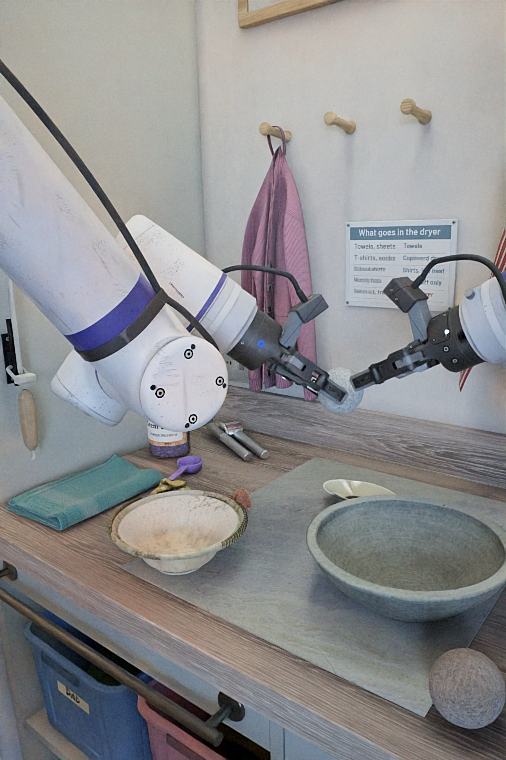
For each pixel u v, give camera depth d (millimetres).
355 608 678
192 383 585
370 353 1114
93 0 1006
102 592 726
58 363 1055
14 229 480
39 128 963
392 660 592
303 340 1129
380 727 513
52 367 1046
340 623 652
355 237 1074
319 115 1075
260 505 945
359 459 1131
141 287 556
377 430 1117
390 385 1102
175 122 1194
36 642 948
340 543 738
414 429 1068
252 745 904
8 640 991
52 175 492
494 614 661
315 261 1146
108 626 770
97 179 1067
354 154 1049
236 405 1331
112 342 545
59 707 974
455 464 1033
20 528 892
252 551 808
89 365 687
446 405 1041
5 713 1094
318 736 536
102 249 523
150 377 560
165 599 709
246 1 1095
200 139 1256
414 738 500
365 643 618
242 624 655
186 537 829
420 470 1070
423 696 543
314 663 593
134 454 1188
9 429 996
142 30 1097
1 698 1084
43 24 941
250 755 912
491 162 909
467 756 480
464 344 672
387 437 1107
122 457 1174
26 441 976
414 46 943
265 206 1128
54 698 977
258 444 1171
